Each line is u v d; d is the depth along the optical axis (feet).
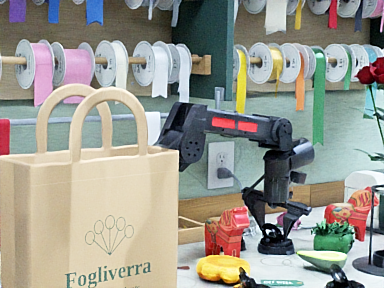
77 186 3.958
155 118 5.818
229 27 6.057
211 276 5.286
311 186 7.783
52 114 6.188
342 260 5.555
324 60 6.875
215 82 6.207
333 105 7.866
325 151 7.878
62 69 5.535
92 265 4.064
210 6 6.198
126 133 6.580
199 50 6.350
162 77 5.973
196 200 7.022
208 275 5.291
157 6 6.244
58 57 5.573
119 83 5.753
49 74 5.442
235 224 5.620
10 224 3.987
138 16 6.462
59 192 3.899
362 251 6.243
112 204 4.098
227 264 5.354
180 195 6.957
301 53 6.788
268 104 7.397
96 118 5.563
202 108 5.295
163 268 4.353
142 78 6.042
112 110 6.481
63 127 6.253
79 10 6.164
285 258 6.005
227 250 5.729
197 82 6.399
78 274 4.019
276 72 6.597
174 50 6.082
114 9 6.333
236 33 7.037
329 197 7.939
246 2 6.745
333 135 7.914
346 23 7.773
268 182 5.938
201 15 6.300
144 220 4.236
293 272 5.647
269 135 5.766
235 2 6.421
